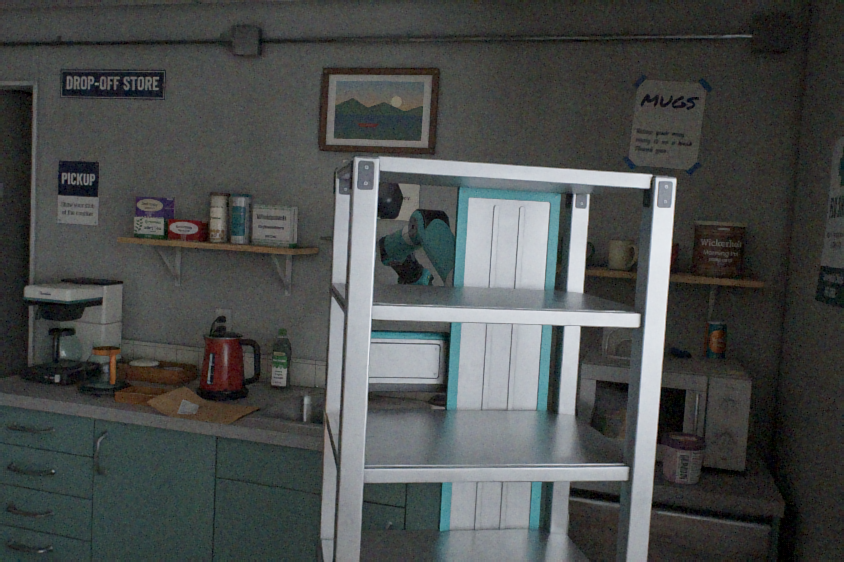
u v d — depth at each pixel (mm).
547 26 2645
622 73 2585
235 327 3040
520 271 1638
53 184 3241
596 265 2643
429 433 1448
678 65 2535
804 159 2337
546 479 1287
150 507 2530
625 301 2623
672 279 2366
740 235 2365
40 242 3275
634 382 1309
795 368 2237
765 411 2519
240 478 2432
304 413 2826
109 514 2576
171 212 2976
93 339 2947
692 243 2553
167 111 3072
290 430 2363
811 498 1922
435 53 2758
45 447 2634
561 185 1323
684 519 2027
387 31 2803
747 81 2480
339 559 1223
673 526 2035
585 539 2101
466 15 2720
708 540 2013
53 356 2752
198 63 3022
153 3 3050
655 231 1275
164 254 2998
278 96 2936
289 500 2388
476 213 1614
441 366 1673
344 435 1209
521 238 1633
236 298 3032
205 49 3010
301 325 2961
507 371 1654
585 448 1405
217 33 2992
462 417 1579
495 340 1643
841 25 1982
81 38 3164
